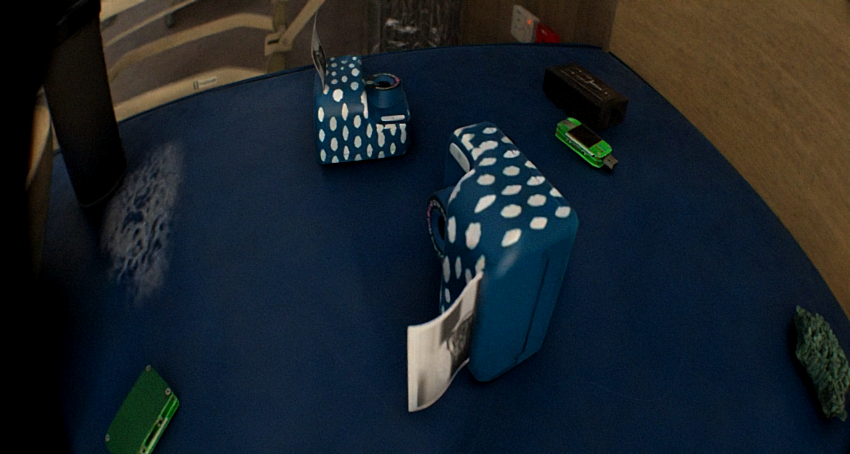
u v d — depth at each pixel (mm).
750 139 477
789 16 363
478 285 186
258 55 2337
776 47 398
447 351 185
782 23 378
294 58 2307
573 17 1010
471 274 192
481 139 221
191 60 2311
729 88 500
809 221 387
